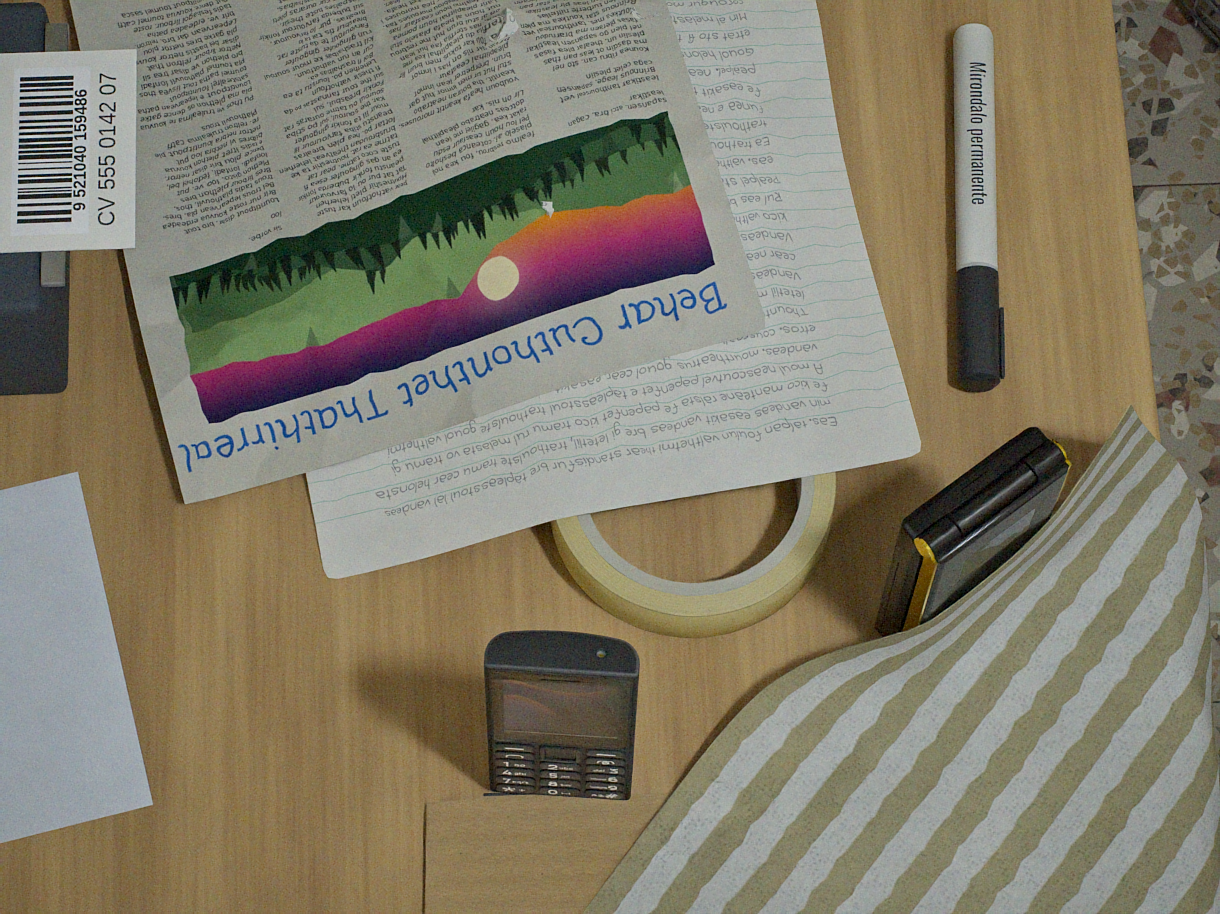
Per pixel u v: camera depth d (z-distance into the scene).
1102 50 1.287
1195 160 2.119
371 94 1.255
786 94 1.250
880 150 1.271
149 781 1.178
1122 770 1.180
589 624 1.201
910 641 1.165
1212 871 1.173
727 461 1.198
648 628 1.197
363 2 1.274
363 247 1.233
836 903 1.160
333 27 1.272
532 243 1.218
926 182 1.266
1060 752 1.184
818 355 1.216
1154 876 1.167
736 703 1.191
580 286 1.214
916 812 1.176
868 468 1.224
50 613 1.199
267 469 1.213
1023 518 1.123
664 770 1.182
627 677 1.066
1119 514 1.204
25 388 1.222
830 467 1.198
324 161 1.250
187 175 1.261
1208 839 1.177
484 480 1.203
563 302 1.213
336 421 1.217
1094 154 1.271
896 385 1.212
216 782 1.179
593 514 1.216
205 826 1.173
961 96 1.265
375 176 1.242
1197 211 2.106
